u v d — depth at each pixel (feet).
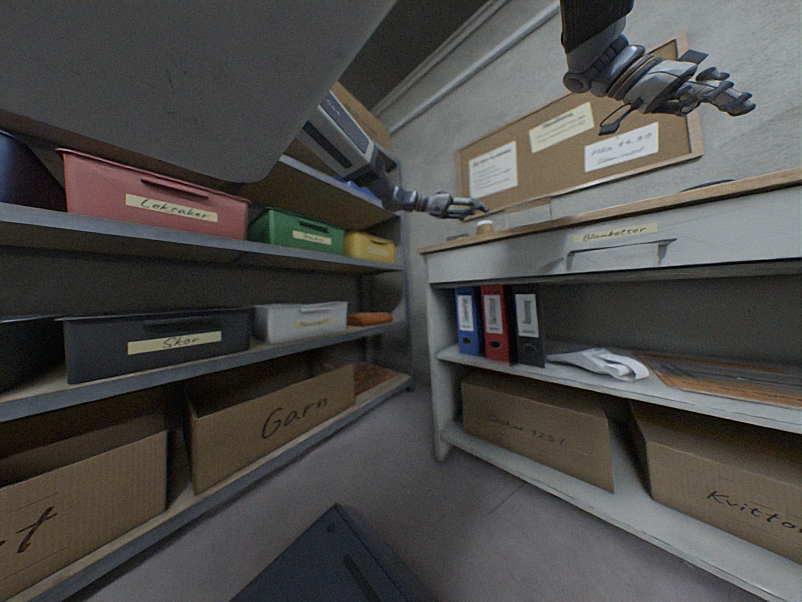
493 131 3.129
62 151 1.244
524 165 2.870
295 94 0.638
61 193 1.690
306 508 1.681
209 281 2.754
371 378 3.628
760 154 1.747
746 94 0.905
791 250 0.893
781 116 1.688
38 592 1.070
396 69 5.889
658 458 1.376
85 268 2.040
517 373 1.659
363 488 1.840
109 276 2.145
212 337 1.702
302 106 0.679
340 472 2.015
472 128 3.403
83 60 0.532
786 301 1.635
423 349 4.024
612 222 1.253
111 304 2.141
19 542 1.074
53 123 0.714
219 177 1.058
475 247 1.809
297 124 0.753
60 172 1.975
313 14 0.458
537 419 1.730
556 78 2.670
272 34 0.491
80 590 1.239
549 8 2.654
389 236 4.659
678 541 1.169
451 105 3.658
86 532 1.220
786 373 1.403
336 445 2.382
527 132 2.849
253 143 0.833
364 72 5.921
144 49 0.513
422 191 4.063
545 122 2.713
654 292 2.078
